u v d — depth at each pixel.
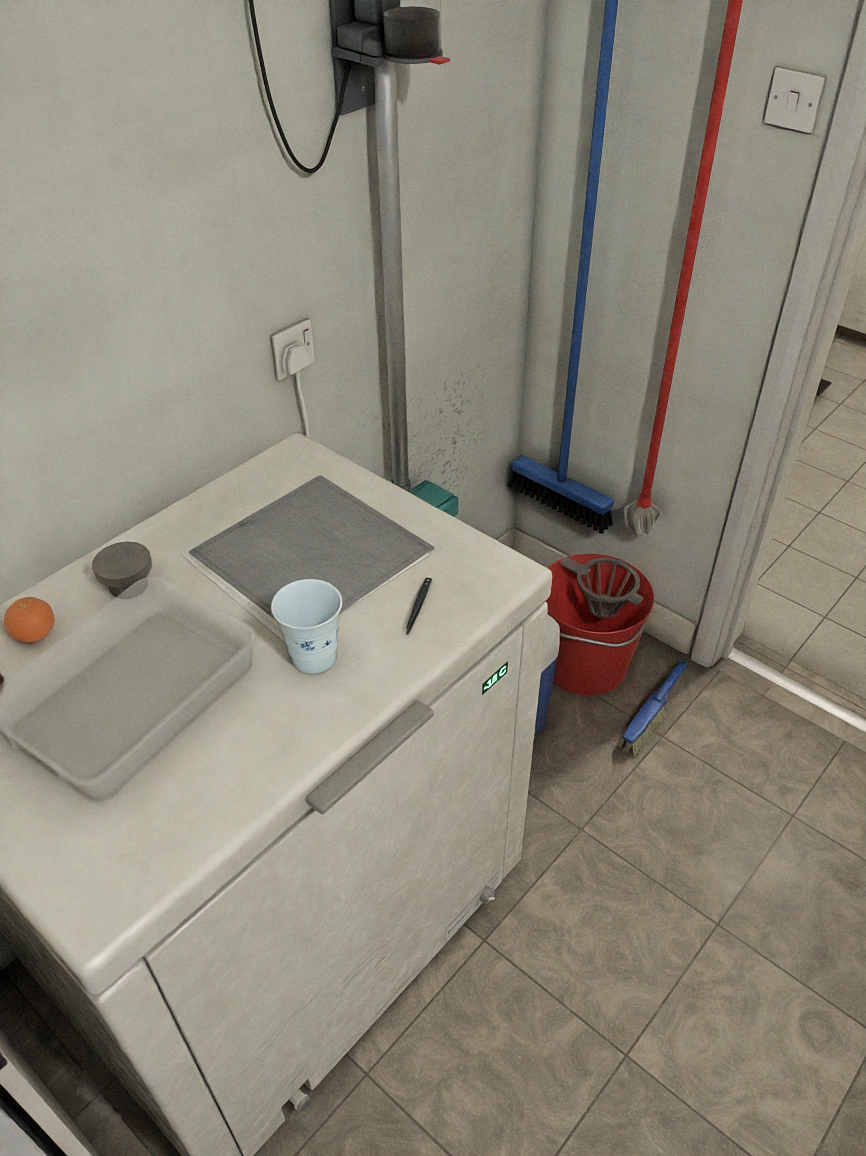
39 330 1.256
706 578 2.214
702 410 1.972
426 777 1.362
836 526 2.755
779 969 1.794
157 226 1.321
